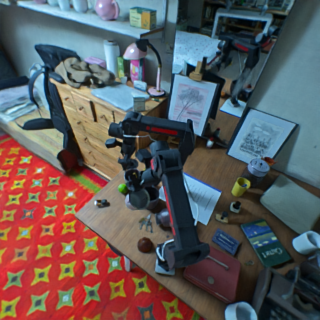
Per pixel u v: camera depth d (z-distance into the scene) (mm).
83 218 908
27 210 1674
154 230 891
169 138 1324
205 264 740
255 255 845
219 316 688
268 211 1006
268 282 701
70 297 1273
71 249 1479
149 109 1142
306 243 811
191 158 1241
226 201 1030
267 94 992
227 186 1102
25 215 1641
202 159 1241
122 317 1220
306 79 865
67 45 1613
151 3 1033
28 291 1279
